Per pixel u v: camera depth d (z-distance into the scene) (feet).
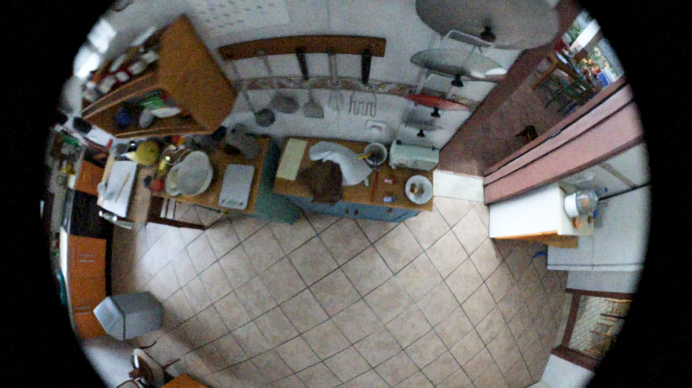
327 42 1.393
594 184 2.477
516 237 4.415
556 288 4.909
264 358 4.865
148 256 5.563
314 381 4.689
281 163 3.189
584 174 2.291
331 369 4.796
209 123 1.787
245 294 5.337
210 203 3.046
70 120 1.830
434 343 4.886
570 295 4.738
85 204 3.971
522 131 5.866
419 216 5.742
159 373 3.349
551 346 4.290
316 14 1.161
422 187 3.034
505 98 1.558
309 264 5.525
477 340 4.795
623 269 1.689
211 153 3.226
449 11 0.768
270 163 3.513
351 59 1.626
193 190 2.989
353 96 2.170
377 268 5.464
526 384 3.977
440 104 1.586
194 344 4.866
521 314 4.852
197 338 4.932
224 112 2.000
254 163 3.172
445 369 4.630
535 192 3.672
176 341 4.839
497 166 5.131
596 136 1.653
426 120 2.388
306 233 5.712
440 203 5.806
